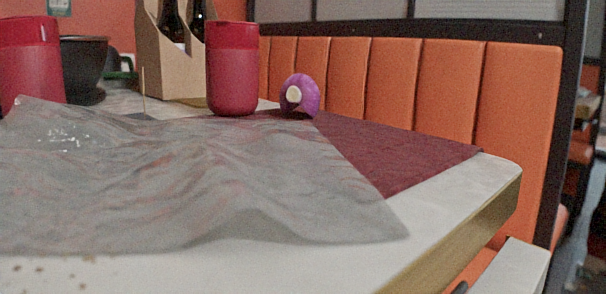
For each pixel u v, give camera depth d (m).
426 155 0.383
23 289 0.147
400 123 1.044
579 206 2.211
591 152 1.986
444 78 0.921
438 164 0.353
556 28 0.733
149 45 0.694
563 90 0.734
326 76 1.276
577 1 0.687
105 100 0.672
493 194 0.294
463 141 0.903
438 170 0.337
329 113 0.600
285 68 1.428
